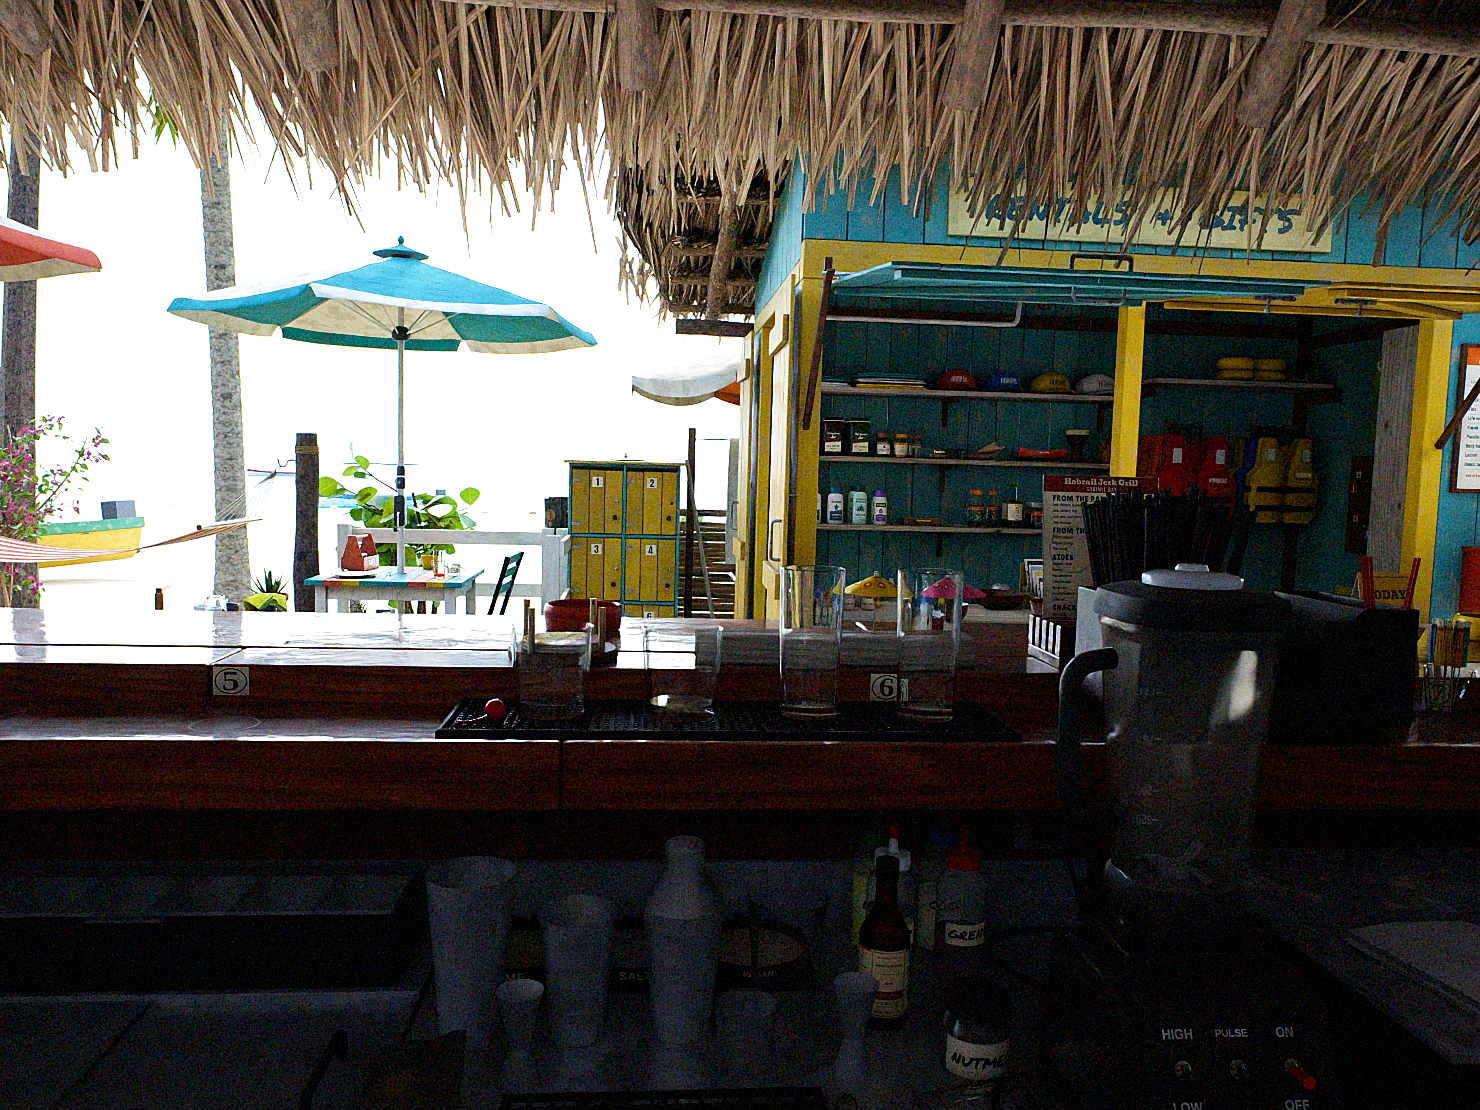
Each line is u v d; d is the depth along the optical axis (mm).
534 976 1230
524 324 6384
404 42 2087
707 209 4283
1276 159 2586
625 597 6451
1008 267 2366
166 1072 1058
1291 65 2043
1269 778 1038
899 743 1007
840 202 3337
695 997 1116
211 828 1364
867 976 1091
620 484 6391
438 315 6572
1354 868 1213
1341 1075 963
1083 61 2190
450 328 6755
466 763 970
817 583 4989
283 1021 1159
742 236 4486
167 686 1129
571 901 1164
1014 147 2289
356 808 966
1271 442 4826
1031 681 1209
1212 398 5074
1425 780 1052
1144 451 4994
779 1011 1197
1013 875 1434
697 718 1105
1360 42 2079
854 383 4789
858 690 1193
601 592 6436
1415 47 2090
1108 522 1126
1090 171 2332
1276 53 2029
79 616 1427
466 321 6563
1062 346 4991
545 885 1381
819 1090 1026
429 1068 1007
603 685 1168
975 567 5047
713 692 1179
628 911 1393
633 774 984
